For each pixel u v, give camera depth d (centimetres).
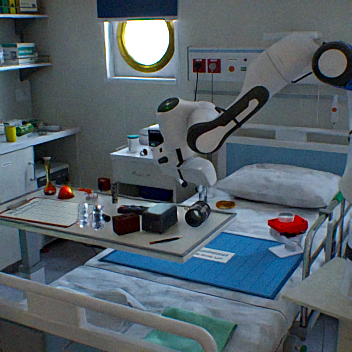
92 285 195.7
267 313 174.2
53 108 398.7
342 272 163.8
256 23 308.9
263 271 203.1
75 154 397.1
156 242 162.2
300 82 299.6
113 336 129.4
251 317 172.0
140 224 178.4
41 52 390.4
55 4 373.4
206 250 223.1
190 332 116.8
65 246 397.6
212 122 143.2
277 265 207.9
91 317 171.4
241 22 313.0
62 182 391.5
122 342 127.4
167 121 150.3
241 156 323.3
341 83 132.9
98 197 207.6
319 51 131.5
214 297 185.5
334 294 150.7
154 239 165.6
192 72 329.8
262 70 140.7
